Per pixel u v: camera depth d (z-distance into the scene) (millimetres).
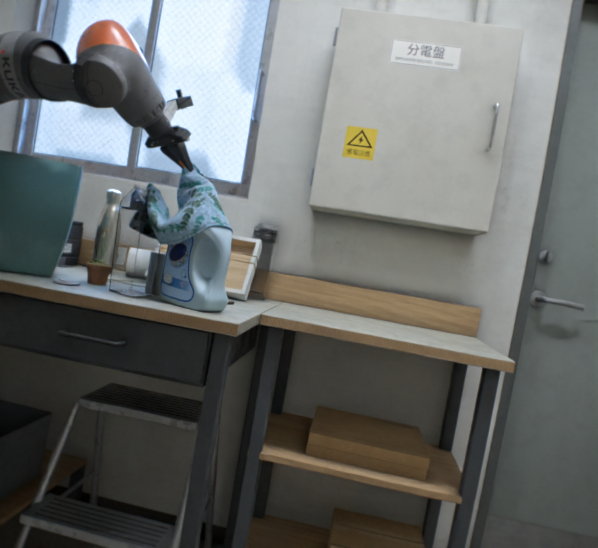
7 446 1334
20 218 1157
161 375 1036
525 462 1668
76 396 1730
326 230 1600
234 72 1742
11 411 1549
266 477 1575
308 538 1515
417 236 1563
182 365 1029
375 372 1593
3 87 1011
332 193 1452
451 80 1400
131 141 1790
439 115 1407
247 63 1735
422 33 1407
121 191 1688
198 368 1025
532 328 1654
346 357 1603
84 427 1730
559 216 1633
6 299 1077
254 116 1690
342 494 1618
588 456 1641
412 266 1568
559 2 1488
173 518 1694
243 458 1584
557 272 1638
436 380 1568
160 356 1035
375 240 1581
